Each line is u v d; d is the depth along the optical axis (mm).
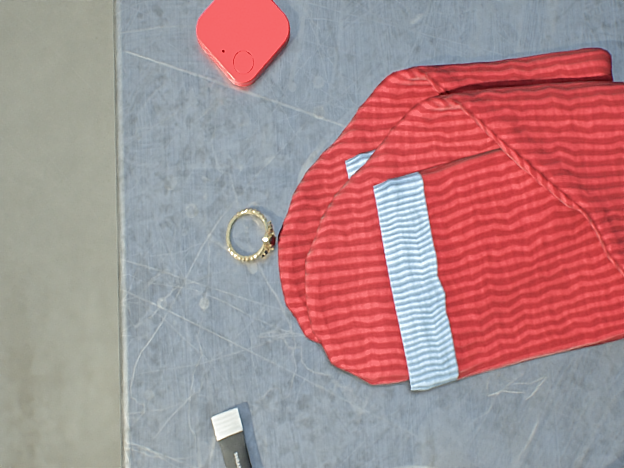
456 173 579
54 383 1462
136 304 584
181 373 578
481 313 571
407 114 584
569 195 568
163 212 592
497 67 593
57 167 1511
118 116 602
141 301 584
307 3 612
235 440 567
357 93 604
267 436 573
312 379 578
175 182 595
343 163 593
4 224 1497
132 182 595
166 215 592
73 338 1472
